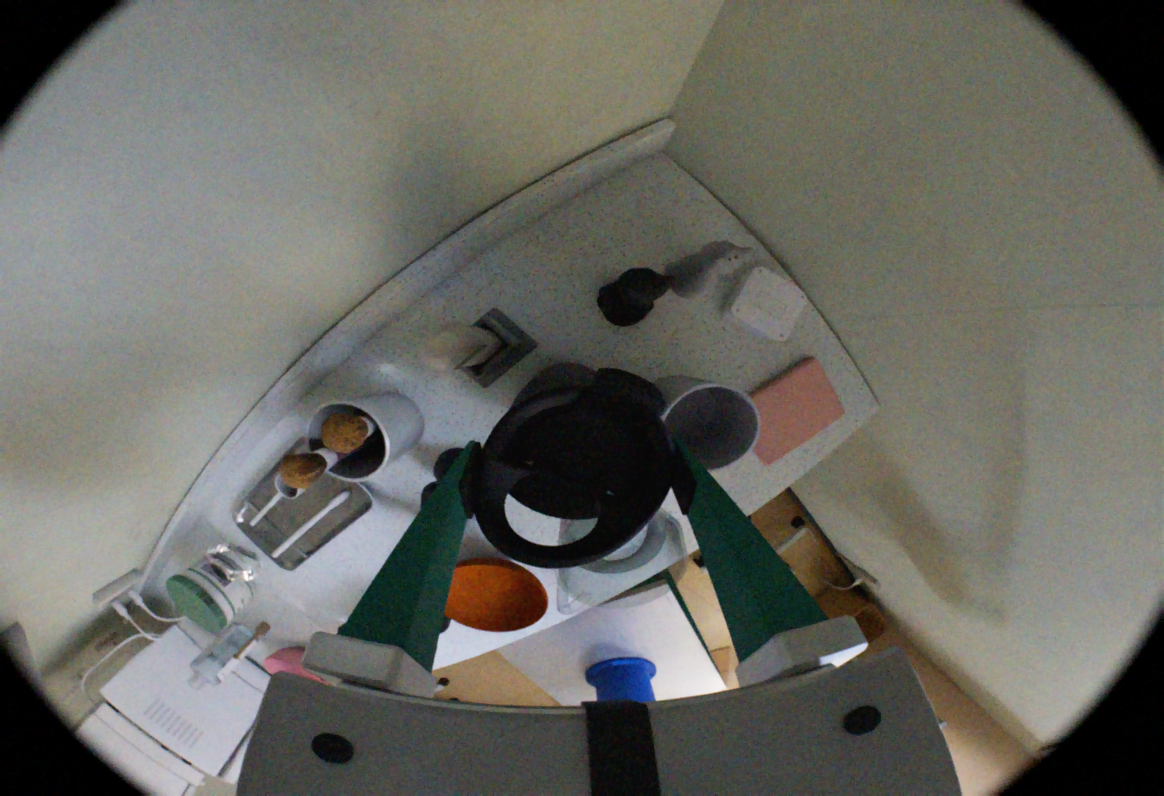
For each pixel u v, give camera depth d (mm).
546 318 363
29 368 51
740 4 107
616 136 282
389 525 385
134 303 100
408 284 303
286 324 239
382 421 280
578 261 357
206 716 205
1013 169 78
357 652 53
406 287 306
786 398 363
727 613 84
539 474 152
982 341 187
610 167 317
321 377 351
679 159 340
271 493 375
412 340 362
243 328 198
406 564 84
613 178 346
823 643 53
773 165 247
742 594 79
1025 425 176
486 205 285
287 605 401
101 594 196
